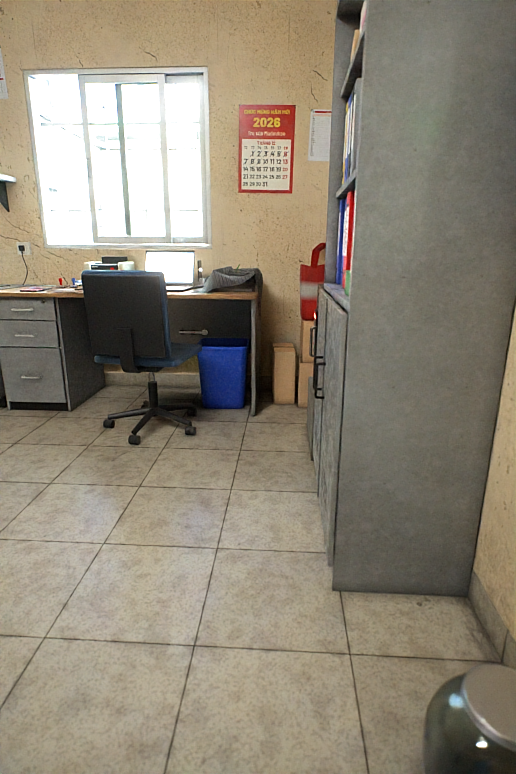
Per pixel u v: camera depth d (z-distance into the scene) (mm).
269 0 2695
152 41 2790
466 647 1166
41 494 1888
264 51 2769
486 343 1126
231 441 2425
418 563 1313
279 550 1541
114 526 1671
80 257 3182
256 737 947
